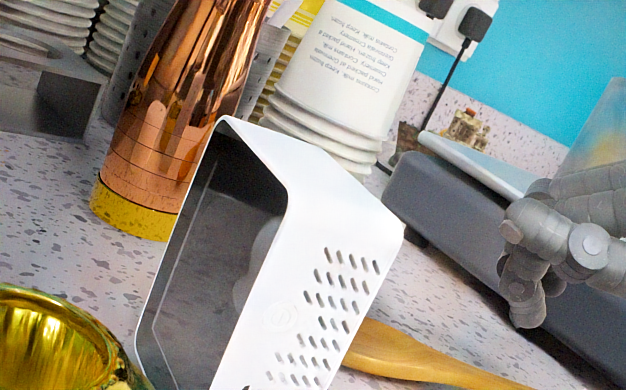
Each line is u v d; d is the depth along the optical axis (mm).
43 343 161
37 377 165
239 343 179
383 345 326
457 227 486
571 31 1080
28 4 420
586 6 1063
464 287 502
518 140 1133
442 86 921
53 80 387
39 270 242
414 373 305
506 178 492
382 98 516
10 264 235
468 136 762
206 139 298
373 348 321
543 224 234
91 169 347
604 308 432
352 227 176
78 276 253
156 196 301
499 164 556
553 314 451
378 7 478
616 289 243
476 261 479
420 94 906
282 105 513
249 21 280
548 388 410
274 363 189
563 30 1064
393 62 503
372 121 522
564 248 235
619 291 244
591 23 1102
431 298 443
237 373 184
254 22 283
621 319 427
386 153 839
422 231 503
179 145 292
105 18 503
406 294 425
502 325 470
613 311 429
